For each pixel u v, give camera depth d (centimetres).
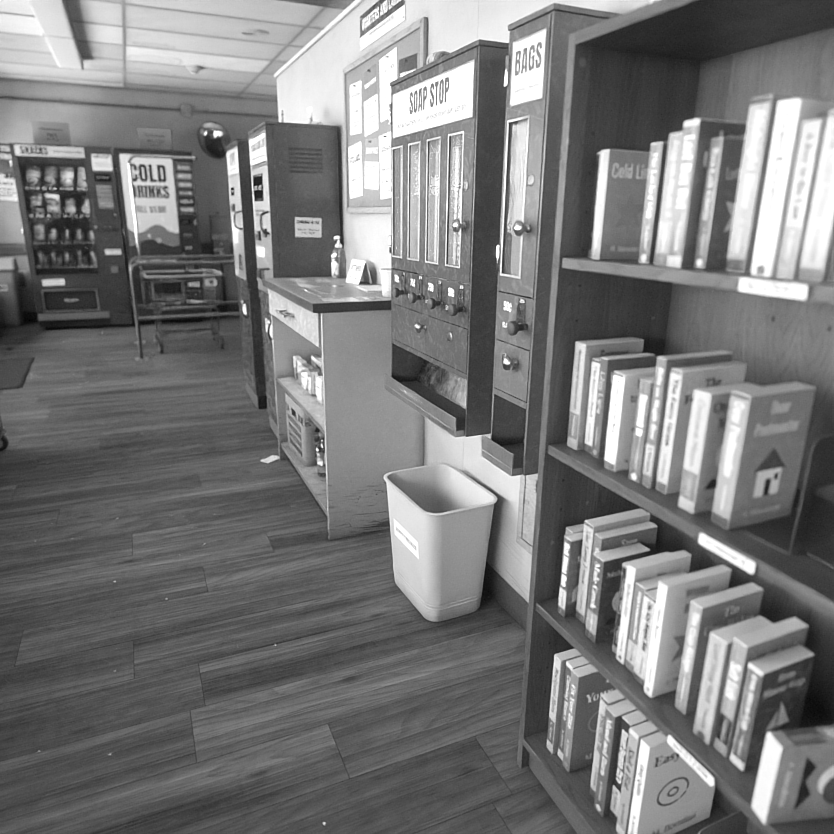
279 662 182.3
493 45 152.8
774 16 88.3
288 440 322.1
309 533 256.0
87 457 331.6
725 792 92.6
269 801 139.2
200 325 720.9
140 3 423.7
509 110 143.1
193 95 742.4
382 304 231.9
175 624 198.5
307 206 310.6
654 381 101.2
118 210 670.5
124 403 425.4
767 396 86.7
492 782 144.6
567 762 136.7
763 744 94.5
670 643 106.6
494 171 162.1
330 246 320.4
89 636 192.3
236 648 187.9
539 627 137.8
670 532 133.9
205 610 205.6
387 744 154.6
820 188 73.6
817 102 75.0
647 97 112.1
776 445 90.4
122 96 715.2
